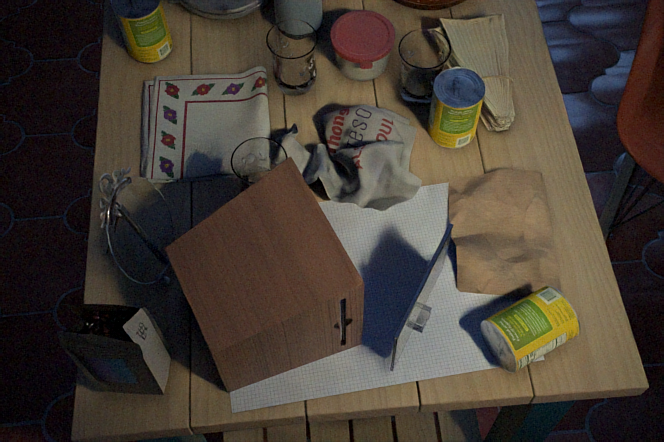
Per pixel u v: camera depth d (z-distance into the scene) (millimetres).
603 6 2517
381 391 1042
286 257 945
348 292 913
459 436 1623
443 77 1176
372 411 1037
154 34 1281
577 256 1138
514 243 1143
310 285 923
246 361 976
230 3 1348
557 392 1040
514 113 1238
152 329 952
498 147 1235
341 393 1041
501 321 1012
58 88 2381
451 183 1200
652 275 2051
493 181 1180
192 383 1052
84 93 2371
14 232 2138
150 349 945
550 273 1113
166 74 1316
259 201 983
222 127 1255
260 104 1260
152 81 1304
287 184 983
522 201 1167
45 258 2098
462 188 1192
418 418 1642
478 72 1266
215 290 951
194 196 1197
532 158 1223
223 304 942
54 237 2129
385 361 1062
